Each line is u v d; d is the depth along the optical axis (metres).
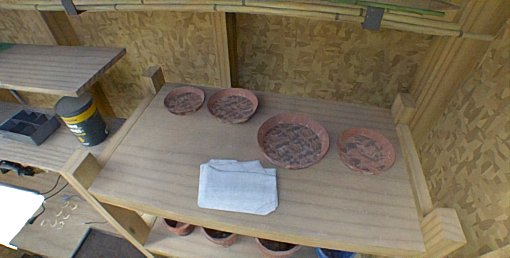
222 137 0.608
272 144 0.585
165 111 0.677
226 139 0.604
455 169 0.541
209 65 0.811
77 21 0.766
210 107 0.668
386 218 0.456
